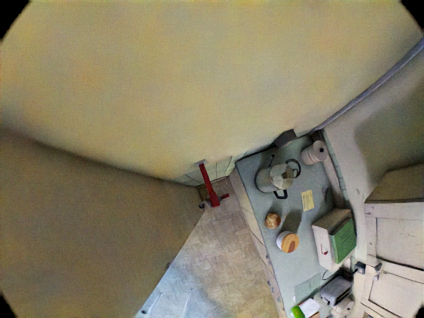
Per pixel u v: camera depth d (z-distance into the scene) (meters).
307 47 0.128
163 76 0.131
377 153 0.390
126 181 0.321
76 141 0.146
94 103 0.113
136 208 0.323
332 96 0.330
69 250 0.097
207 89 0.182
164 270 0.307
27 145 0.066
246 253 1.583
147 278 0.226
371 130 0.394
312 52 0.139
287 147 0.862
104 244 0.168
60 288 0.050
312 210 0.790
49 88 0.056
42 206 0.079
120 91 0.121
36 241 0.052
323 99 0.339
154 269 0.269
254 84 0.202
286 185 0.576
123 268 0.181
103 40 0.058
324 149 0.700
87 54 0.060
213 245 1.609
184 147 0.364
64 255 0.085
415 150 0.155
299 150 0.859
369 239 0.278
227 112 0.268
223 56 0.131
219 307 1.425
